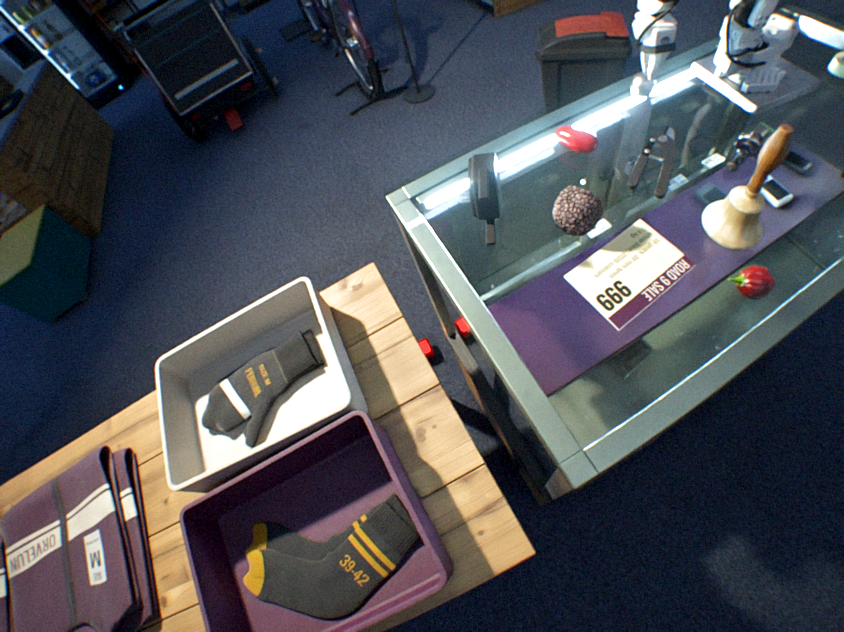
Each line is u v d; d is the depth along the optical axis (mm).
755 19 457
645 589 1024
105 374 1913
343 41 2460
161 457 723
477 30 2668
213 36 2161
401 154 2151
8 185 2037
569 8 2597
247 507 633
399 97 2431
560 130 578
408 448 635
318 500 616
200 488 617
